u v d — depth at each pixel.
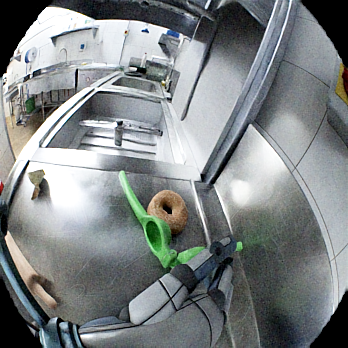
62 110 0.350
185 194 0.316
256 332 0.119
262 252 0.192
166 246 0.167
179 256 0.164
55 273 0.096
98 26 0.964
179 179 0.348
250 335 0.116
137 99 0.721
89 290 0.116
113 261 0.164
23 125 0.940
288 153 0.191
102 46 1.292
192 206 0.300
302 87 0.126
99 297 0.117
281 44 0.111
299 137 0.160
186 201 0.303
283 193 0.169
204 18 0.377
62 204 0.172
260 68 0.184
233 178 0.306
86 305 0.098
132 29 1.256
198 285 0.185
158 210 0.231
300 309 0.060
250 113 0.242
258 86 0.201
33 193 0.128
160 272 0.182
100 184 0.240
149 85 1.172
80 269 0.128
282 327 0.072
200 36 0.426
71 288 0.100
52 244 0.120
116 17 0.322
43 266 0.086
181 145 0.429
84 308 0.092
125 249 0.185
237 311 0.159
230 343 0.104
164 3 0.208
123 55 1.563
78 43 1.008
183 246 0.228
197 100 0.444
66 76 0.972
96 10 0.214
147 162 0.341
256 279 0.186
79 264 0.132
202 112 0.404
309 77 0.097
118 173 0.278
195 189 0.319
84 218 0.182
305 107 0.132
